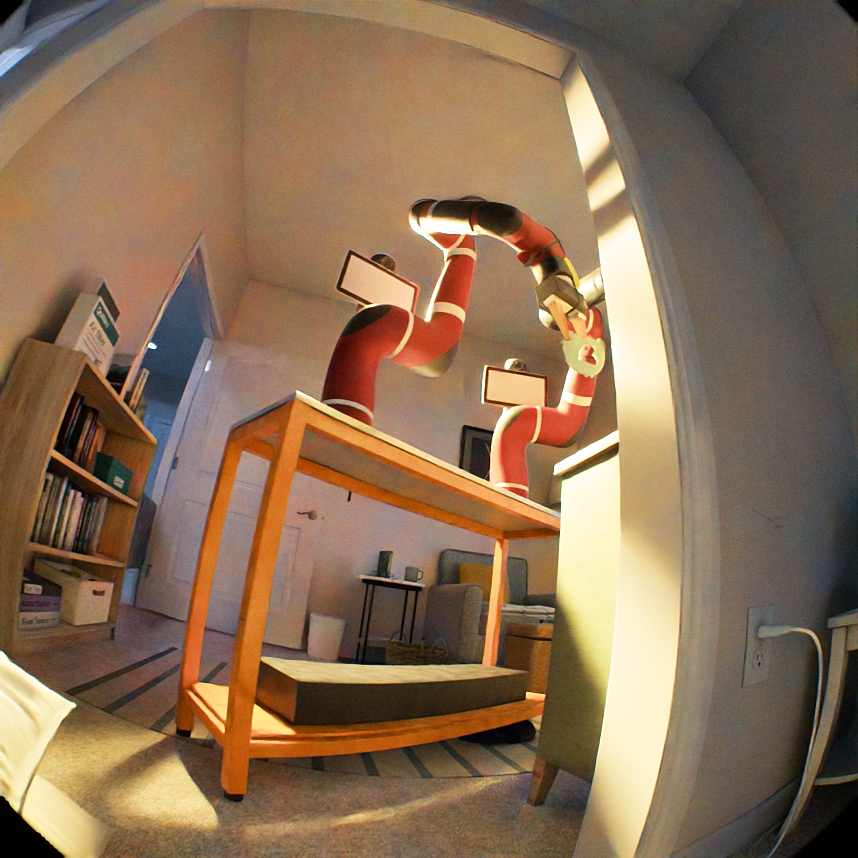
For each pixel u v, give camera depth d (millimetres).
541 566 3240
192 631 803
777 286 808
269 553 693
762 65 952
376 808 596
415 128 2114
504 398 1655
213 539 904
